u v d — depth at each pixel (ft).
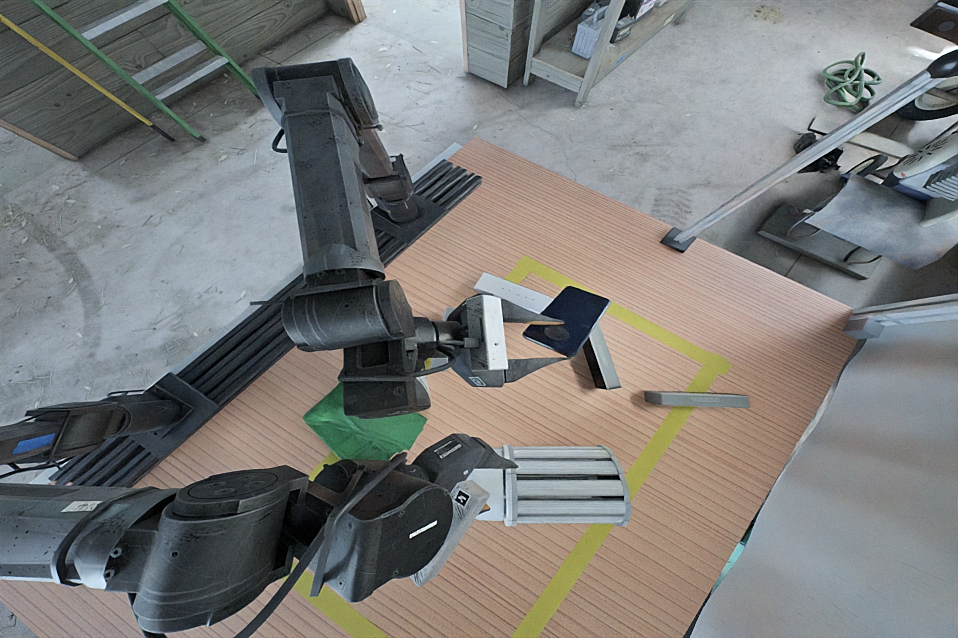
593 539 1.746
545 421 1.934
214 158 6.160
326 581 0.553
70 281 5.348
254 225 5.709
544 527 1.762
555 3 5.929
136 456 1.769
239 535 0.534
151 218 5.738
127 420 1.551
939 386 1.572
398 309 0.694
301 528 0.672
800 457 1.849
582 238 2.325
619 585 1.683
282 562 0.618
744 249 5.635
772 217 5.698
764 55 7.156
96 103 5.785
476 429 1.917
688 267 2.260
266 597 1.656
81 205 5.811
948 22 0.881
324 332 0.639
